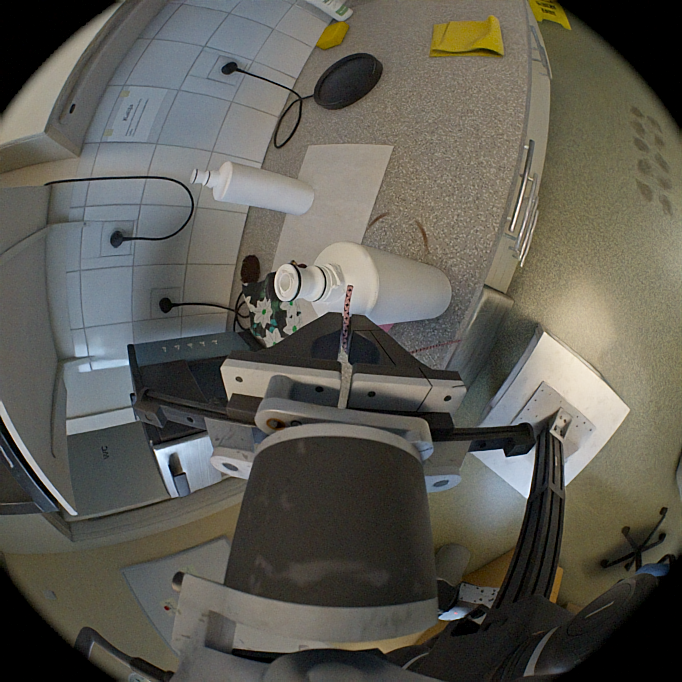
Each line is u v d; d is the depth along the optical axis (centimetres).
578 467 45.8
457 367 47.6
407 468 6.0
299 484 5.1
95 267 40.0
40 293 26.7
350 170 39.8
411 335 37.3
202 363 50.5
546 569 14.9
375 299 19.2
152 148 35.5
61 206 25.4
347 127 38.6
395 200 35.5
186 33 16.2
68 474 26.2
